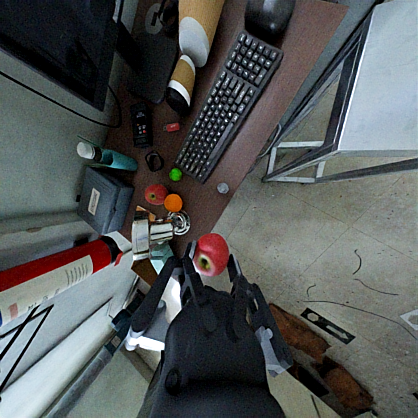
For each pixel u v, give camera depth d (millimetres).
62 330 735
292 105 499
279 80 227
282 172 527
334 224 823
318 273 894
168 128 303
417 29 196
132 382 1548
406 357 802
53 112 278
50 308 557
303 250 904
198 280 97
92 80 209
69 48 175
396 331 799
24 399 776
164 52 276
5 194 281
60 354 862
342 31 271
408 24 198
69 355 990
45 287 292
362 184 751
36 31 150
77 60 186
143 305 70
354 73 230
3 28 134
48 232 343
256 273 1041
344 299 866
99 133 373
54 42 163
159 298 77
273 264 986
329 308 904
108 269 813
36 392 856
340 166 772
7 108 229
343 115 243
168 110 305
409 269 738
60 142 312
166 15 268
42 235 334
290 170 461
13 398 680
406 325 779
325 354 958
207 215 312
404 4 196
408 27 198
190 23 196
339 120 253
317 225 854
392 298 782
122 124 357
